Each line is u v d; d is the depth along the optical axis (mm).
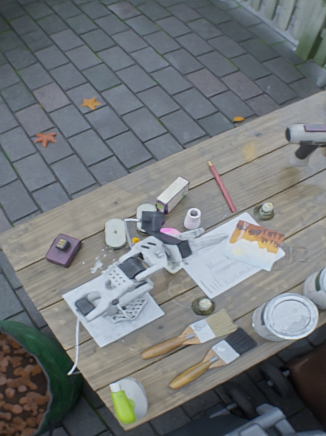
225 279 956
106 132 1999
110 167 1921
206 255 979
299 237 998
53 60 2201
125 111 2050
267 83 2134
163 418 1489
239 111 2054
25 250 982
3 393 1224
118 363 879
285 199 1039
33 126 2016
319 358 1276
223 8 2395
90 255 979
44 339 1356
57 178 1905
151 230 673
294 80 2149
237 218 1016
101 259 975
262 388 1534
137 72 2158
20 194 1866
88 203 1032
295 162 1017
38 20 2353
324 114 1149
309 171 1072
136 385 774
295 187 1052
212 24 2335
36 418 1193
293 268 967
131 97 2087
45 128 2010
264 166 1076
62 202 1850
